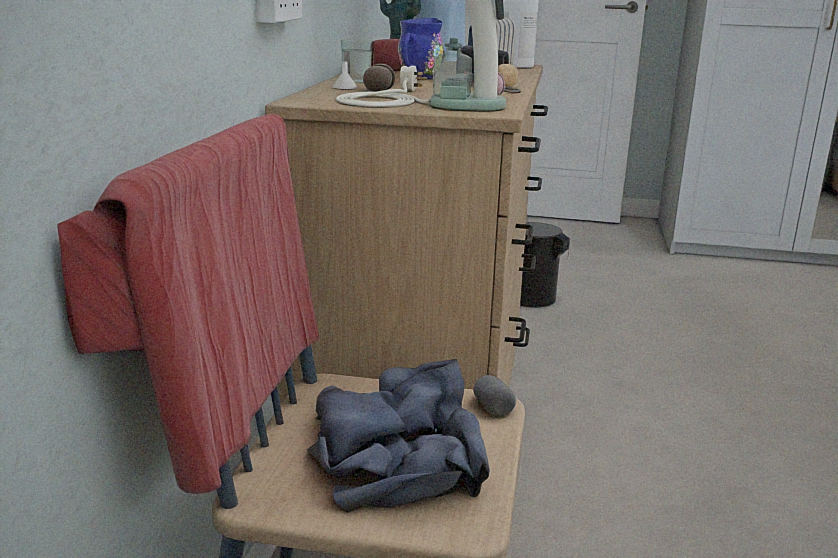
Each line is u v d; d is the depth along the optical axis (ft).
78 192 3.006
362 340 5.141
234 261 3.795
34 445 2.879
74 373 3.085
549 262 9.710
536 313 9.722
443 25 7.841
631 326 9.435
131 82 3.302
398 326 5.061
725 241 11.683
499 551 3.447
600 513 6.132
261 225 4.051
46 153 2.799
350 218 4.871
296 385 4.749
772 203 11.405
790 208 11.363
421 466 3.759
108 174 3.195
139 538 3.721
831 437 7.247
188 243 3.327
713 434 7.241
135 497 3.649
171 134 3.678
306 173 4.822
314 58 5.634
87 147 3.037
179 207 3.221
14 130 2.625
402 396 4.330
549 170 13.272
